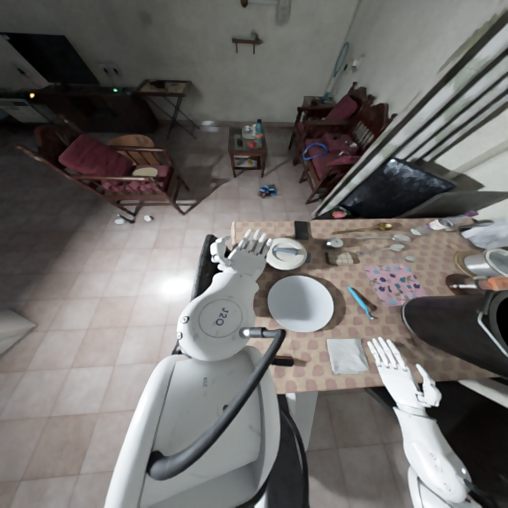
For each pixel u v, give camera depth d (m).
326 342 0.508
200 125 2.716
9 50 1.805
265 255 0.315
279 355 0.485
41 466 0.779
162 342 1.066
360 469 0.811
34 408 0.882
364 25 1.541
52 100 2.025
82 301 1.183
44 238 1.454
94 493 0.744
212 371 0.113
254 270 0.246
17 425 0.847
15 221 1.541
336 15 1.655
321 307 0.553
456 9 0.884
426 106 0.656
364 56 1.558
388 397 0.476
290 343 0.503
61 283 1.246
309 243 0.707
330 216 1.167
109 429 0.851
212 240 0.518
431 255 0.696
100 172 1.114
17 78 2.042
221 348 0.114
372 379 0.463
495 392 0.801
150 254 1.408
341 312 0.557
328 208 1.496
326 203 1.491
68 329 1.086
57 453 0.802
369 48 1.493
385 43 1.326
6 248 1.387
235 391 0.103
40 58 1.795
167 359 0.119
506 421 0.401
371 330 0.531
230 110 2.509
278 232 0.733
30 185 1.811
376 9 1.399
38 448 0.808
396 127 0.781
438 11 0.964
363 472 0.806
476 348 0.351
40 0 1.505
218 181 1.970
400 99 1.220
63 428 0.847
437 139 0.785
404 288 0.611
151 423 0.079
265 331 0.112
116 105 2.106
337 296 0.587
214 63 1.975
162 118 2.587
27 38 1.651
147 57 1.902
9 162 2.017
